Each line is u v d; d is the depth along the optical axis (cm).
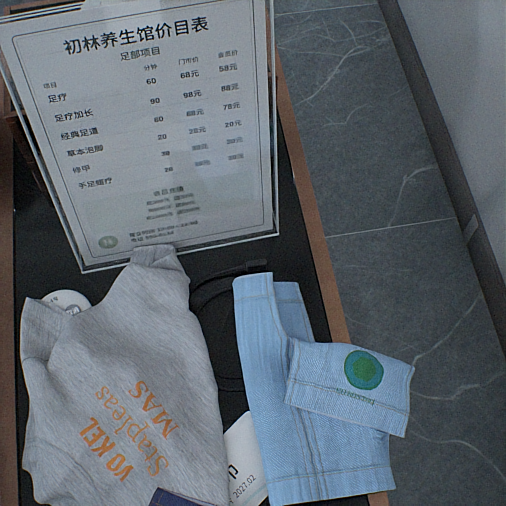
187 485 58.8
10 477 61.7
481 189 117.3
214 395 64.4
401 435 63.9
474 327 118.2
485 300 120.5
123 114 57.4
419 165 134.1
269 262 72.4
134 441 59.1
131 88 55.5
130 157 61.4
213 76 56.4
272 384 64.2
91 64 52.9
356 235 126.9
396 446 108.8
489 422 110.3
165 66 54.6
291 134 79.5
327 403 63.3
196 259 72.7
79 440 58.6
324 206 129.9
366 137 137.4
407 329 118.2
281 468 59.0
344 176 133.0
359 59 147.1
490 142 110.8
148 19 50.9
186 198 67.1
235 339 68.4
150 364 63.9
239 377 66.3
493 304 117.2
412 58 139.0
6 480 61.6
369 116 139.8
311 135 137.7
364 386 63.8
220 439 61.7
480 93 111.6
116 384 61.4
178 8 50.8
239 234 73.2
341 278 122.9
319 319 69.3
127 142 59.9
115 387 61.3
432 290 121.6
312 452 60.7
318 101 141.8
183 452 59.6
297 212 75.2
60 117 56.2
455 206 128.3
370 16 153.2
